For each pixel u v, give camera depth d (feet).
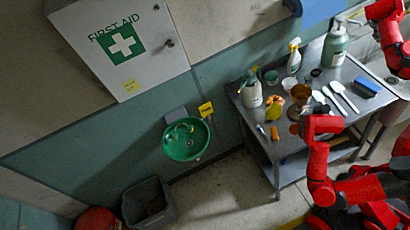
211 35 4.593
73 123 4.822
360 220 5.816
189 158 4.798
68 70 4.046
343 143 6.473
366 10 3.823
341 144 6.407
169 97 5.282
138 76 3.950
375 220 5.250
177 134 4.936
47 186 5.824
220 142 7.359
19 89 3.966
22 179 5.370
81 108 4.657
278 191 6.301
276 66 5.793
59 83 4.145
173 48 3.829
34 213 6.051
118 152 5.926
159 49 3.751
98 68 3.603
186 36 4.410
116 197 7.312
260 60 5.542
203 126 5.291
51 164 5.378
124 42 3.471
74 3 2.915
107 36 3.326
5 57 3.574
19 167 5.101
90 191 6.612
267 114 4.972
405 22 5.925
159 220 6.845
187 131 4.923
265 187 7.293
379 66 6.453
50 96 4.250
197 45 4.629
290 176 6.335
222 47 4.884
